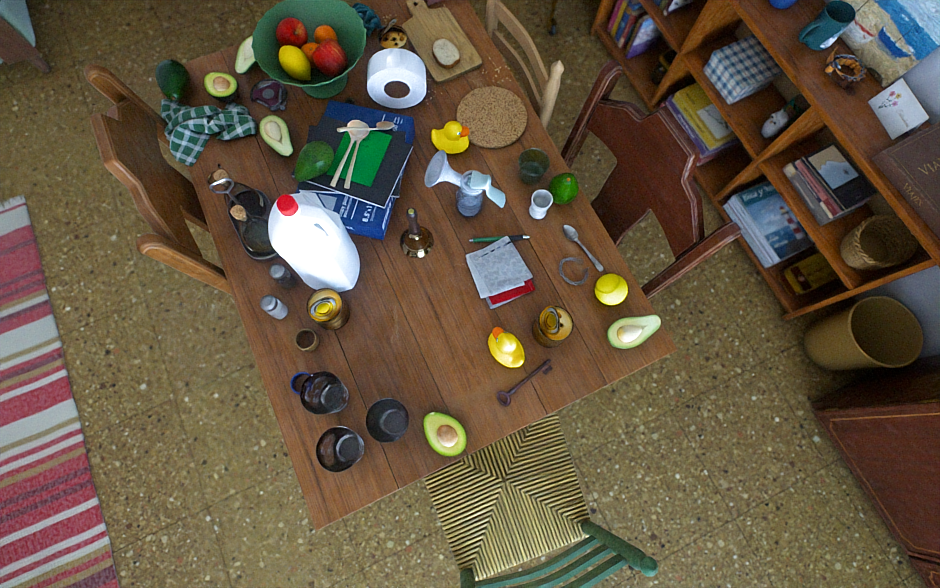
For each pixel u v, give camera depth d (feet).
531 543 4.109
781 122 5.346
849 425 5.178
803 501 5.586
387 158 3.722
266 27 3.890
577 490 4.242
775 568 5.382
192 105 4.137
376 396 3.457
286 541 5.395
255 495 5.527
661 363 6.027
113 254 6.344
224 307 6.159
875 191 5.083
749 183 6.335
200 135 4.038
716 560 5.397
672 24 6.072
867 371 6.032
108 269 6.284
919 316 5.438
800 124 4.878
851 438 5.227
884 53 4.534
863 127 4.512
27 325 6.035
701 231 3.384
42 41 7.307
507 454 4.299
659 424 5.814
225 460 5.631
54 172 6.677
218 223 3.827
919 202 4.211
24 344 5.971
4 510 5.432
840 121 4.528
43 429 5.687
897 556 5.432
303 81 3.932
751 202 6.093
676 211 3.456
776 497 5.595
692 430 5.799
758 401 5.908
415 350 3.557
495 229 3.844
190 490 5.533
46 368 5.881
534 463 4.282
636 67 7.038
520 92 4.221
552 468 4.294
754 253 6.222
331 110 3.909
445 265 3.751
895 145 4.307
